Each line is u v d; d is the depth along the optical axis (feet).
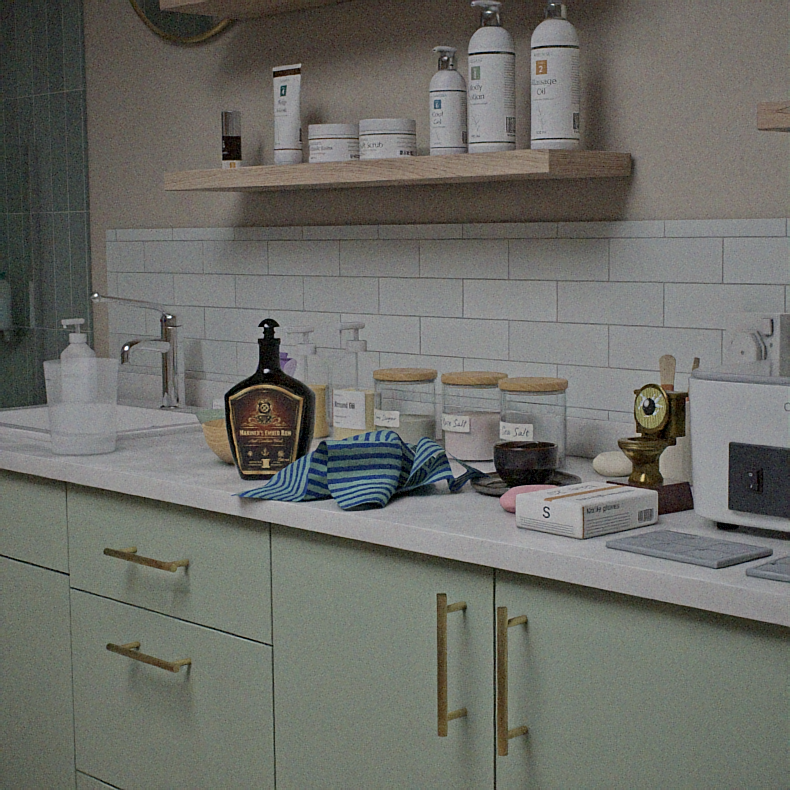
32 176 11.077
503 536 5.653
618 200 7.393
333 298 8.899
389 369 7.878
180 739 7.215
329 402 8.472
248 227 9.412
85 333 10.225
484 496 6.514
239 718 6.868
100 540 7.577
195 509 6.983
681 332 7.158
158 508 7.194
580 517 5.563
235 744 6.905
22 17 11.094
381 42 8.481
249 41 9.304
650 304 7.273
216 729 7.001
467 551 5.665
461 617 5.806
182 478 7.083
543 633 5.513
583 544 5.493
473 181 7.870
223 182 8.546
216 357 9.749
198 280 9.822
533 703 5.575
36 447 8.180
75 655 7.833
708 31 6.952
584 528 5.572
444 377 7.501
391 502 6.392
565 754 5.483
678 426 6.107
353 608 6.250
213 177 8.608
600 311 7.493
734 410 5.558
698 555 5.164
